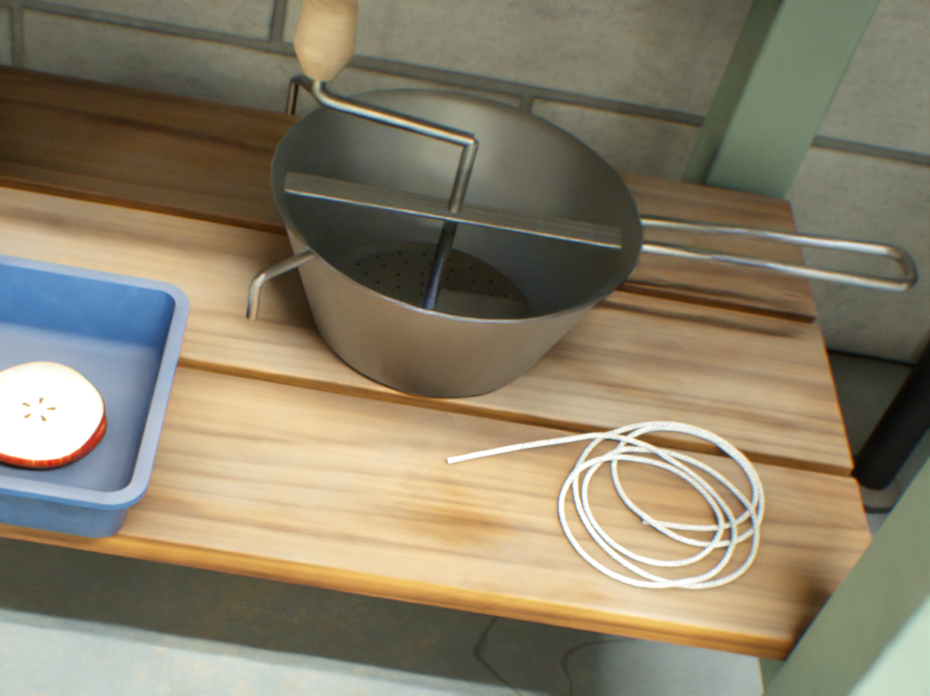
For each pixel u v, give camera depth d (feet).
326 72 2.229
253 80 3.522
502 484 2.385
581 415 2.530
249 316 2.268
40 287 2.393
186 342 2.515
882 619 1.926
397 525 2.289
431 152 2.695
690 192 3.065
